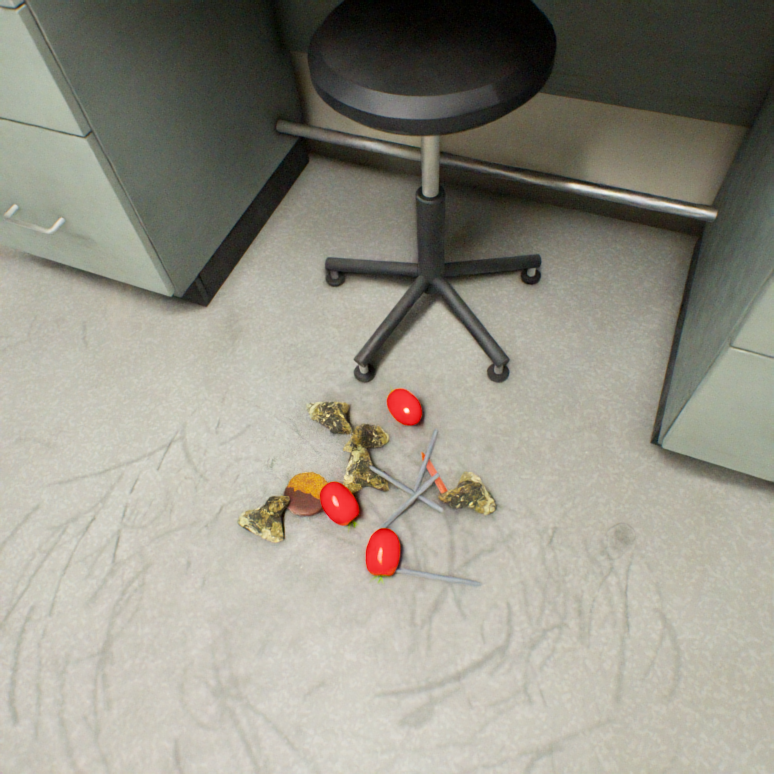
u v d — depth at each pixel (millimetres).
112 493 1120
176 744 899
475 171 1254
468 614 962
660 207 1153
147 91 995
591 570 983
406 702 904
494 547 1014
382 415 1162
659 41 1007
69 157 968
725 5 932
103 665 964
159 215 1107
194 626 985
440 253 1148
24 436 1200
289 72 1357
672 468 1062
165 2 975
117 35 909
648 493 1042
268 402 1198
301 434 1154
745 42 960
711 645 913
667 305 1246
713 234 1096
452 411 1155
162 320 1329
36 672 967
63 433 1197
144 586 1025
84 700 940
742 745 844
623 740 858
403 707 901
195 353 1275
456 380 1191
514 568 994
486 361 1208
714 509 1019
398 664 932
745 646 908
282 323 1299
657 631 928
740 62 985
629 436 1100
